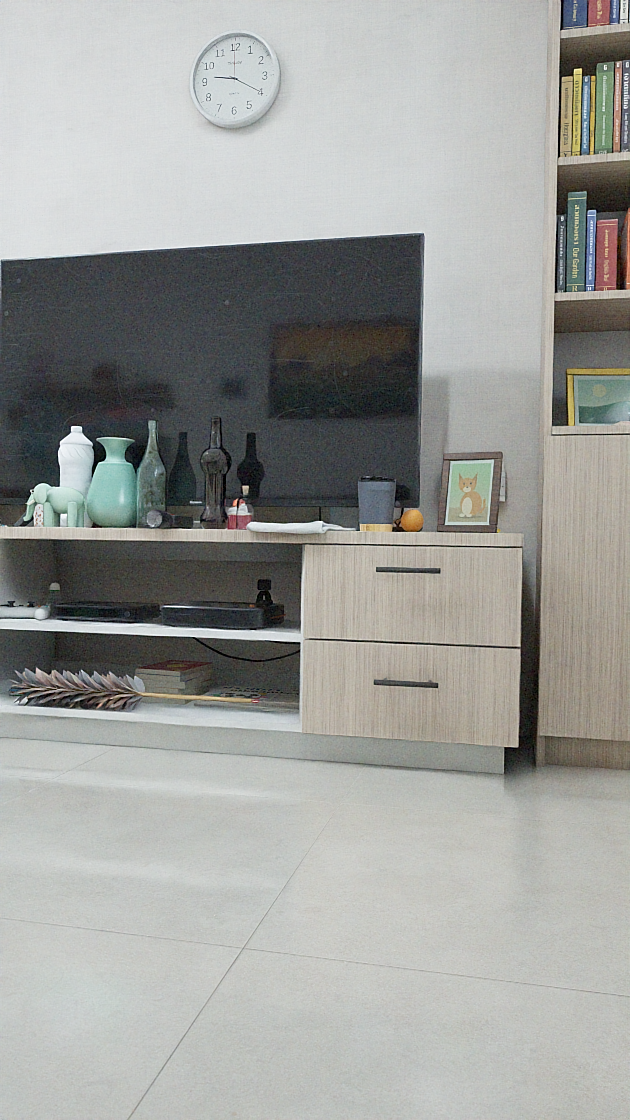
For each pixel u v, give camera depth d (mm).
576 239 1902
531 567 2215
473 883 1231
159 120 2426
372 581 1836
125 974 953
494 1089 761
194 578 2417
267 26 2354
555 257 2021
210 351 2119
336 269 2048
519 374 2216
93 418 2190
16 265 2234
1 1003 888
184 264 2132
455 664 1799
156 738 2013
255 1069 784
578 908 1151
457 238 2247
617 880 1252
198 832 1429
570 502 1865
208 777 1769
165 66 2420
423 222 2266
